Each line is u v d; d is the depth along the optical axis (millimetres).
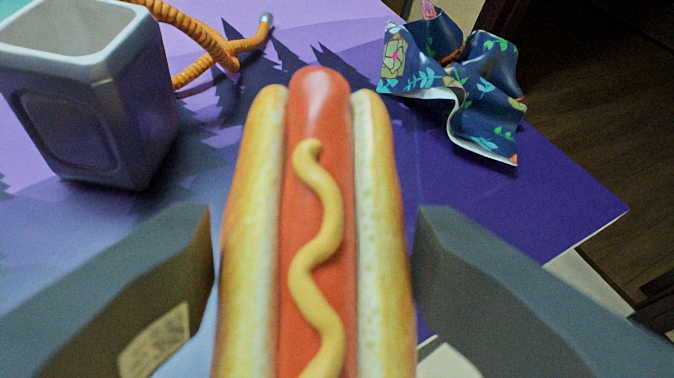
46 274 236
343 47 475
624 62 2417
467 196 339
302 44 464
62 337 56
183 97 365
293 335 87
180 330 82
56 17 248
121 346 67
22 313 59
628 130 1892
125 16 253
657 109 2081
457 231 91
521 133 415
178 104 357
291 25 491
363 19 535
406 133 383
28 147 297
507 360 74
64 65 199
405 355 92
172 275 77
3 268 234
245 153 108
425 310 95
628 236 1409
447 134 393
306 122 99
